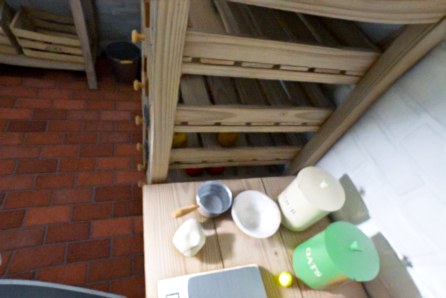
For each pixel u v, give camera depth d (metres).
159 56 0.387
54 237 1.379
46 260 1.310
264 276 0.606
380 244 0.601
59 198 1.509
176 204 0.664
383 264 0.598
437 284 0.512
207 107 0.566
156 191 0.674
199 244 0.568
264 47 0.464
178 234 0.565
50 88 2.005
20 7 1.875
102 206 1.538
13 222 1.383
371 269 0.511
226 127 0.632
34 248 1.331
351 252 0.518
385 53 0.522
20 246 1.325
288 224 0.683
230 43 0.444
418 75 0.515
